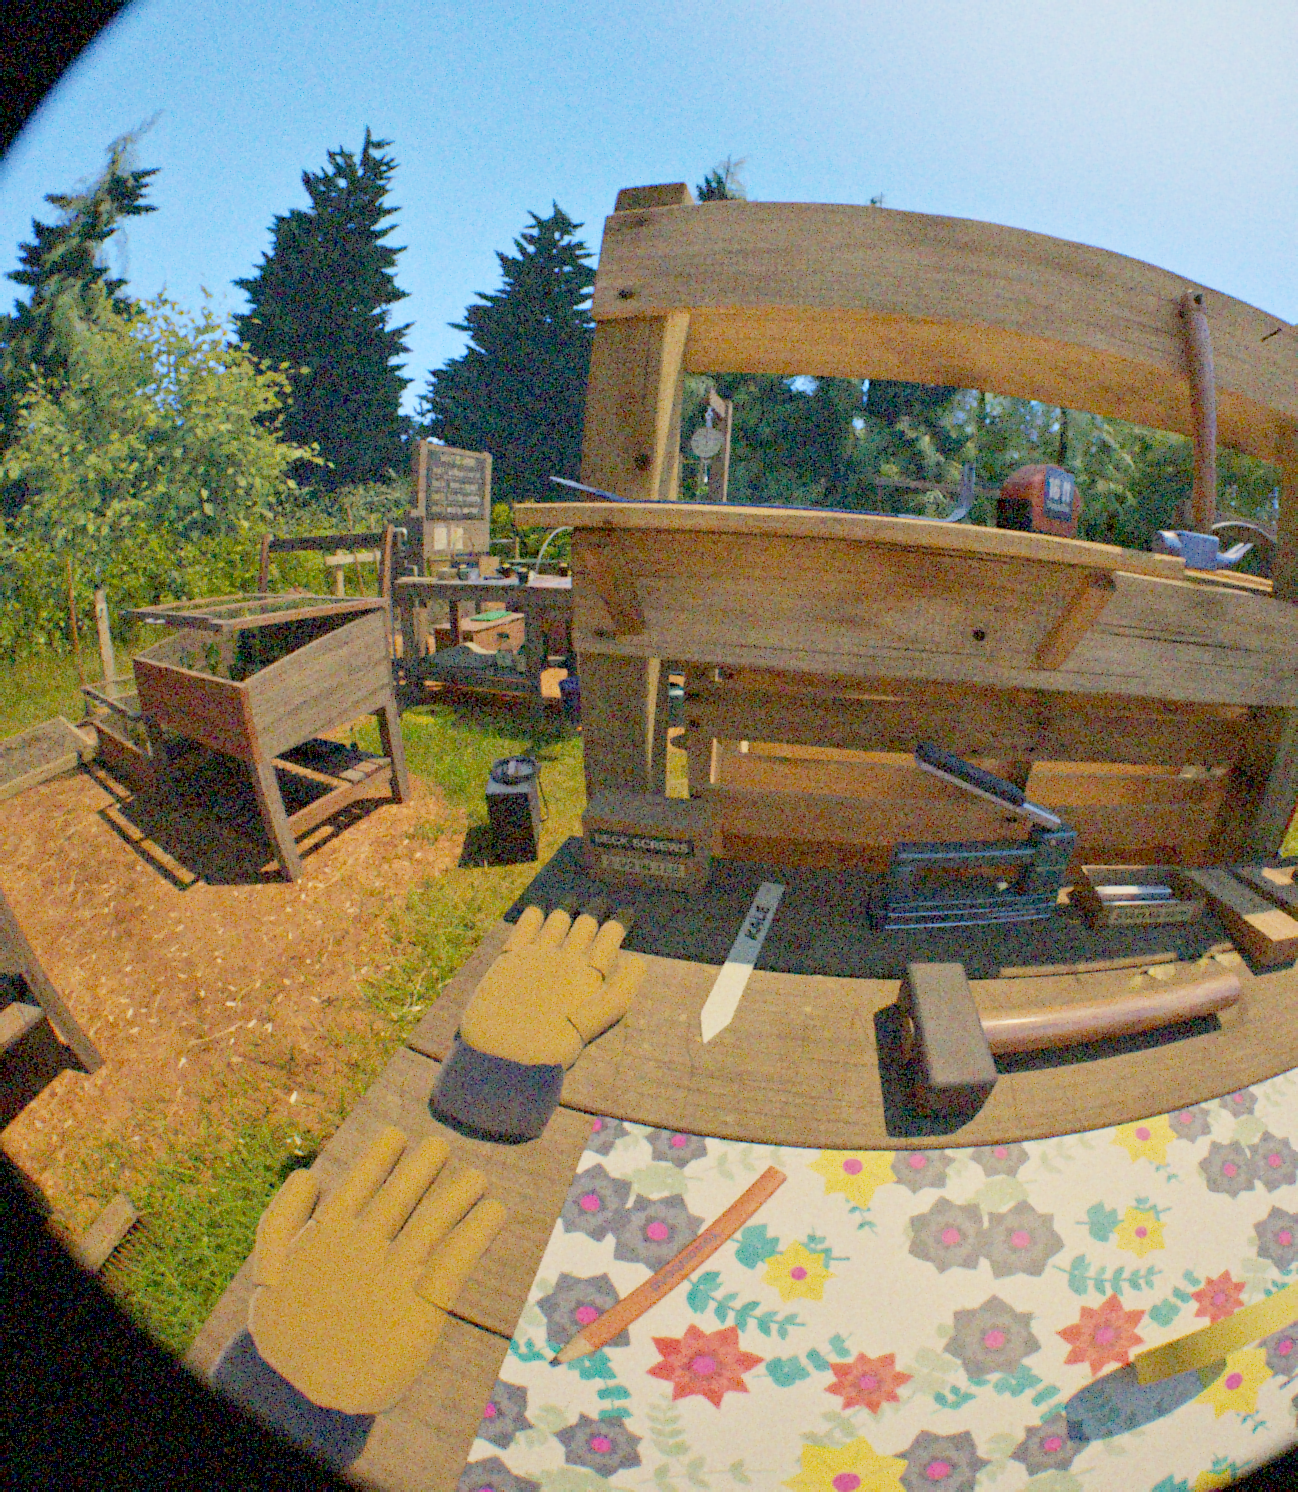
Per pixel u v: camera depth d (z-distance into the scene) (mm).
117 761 1361
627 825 451
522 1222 152
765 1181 198
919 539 401
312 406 8314
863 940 419
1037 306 449
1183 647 519
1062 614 461
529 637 2935
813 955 399
